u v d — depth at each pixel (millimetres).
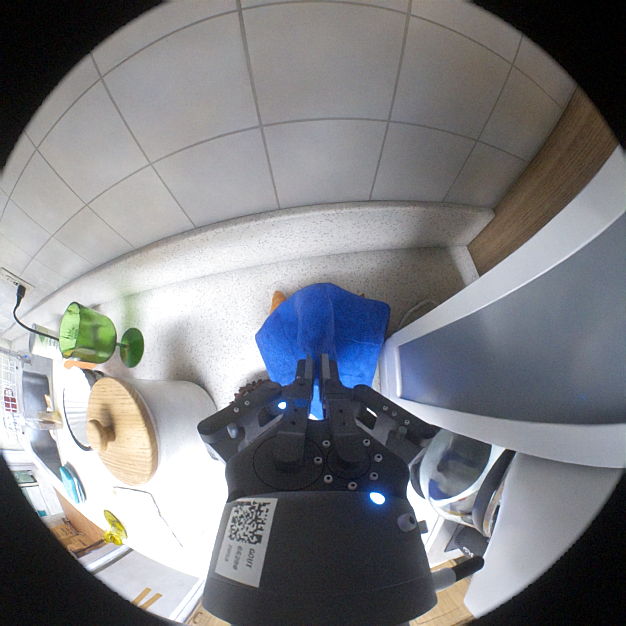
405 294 304
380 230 273
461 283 309
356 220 248
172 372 272
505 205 214
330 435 93
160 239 223
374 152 164
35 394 288
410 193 221
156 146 109
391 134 143
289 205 225
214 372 274
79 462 192
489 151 141
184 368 275
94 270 219
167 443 137
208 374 273
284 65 77
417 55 62
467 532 150
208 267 294
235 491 61
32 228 78
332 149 159
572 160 67
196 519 197
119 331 291
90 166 85
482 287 80
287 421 94
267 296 305
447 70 68
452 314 107
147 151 109
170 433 146
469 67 56
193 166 145
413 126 132
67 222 119
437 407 119
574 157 62
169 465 136
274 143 145
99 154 82
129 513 170
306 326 183
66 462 178
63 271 184
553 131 70
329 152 162
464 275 314
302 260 322
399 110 117
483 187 199
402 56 66
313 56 72
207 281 315
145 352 281
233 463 73
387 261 320
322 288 205
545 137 86
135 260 227
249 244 263
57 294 212
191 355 280
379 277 312
